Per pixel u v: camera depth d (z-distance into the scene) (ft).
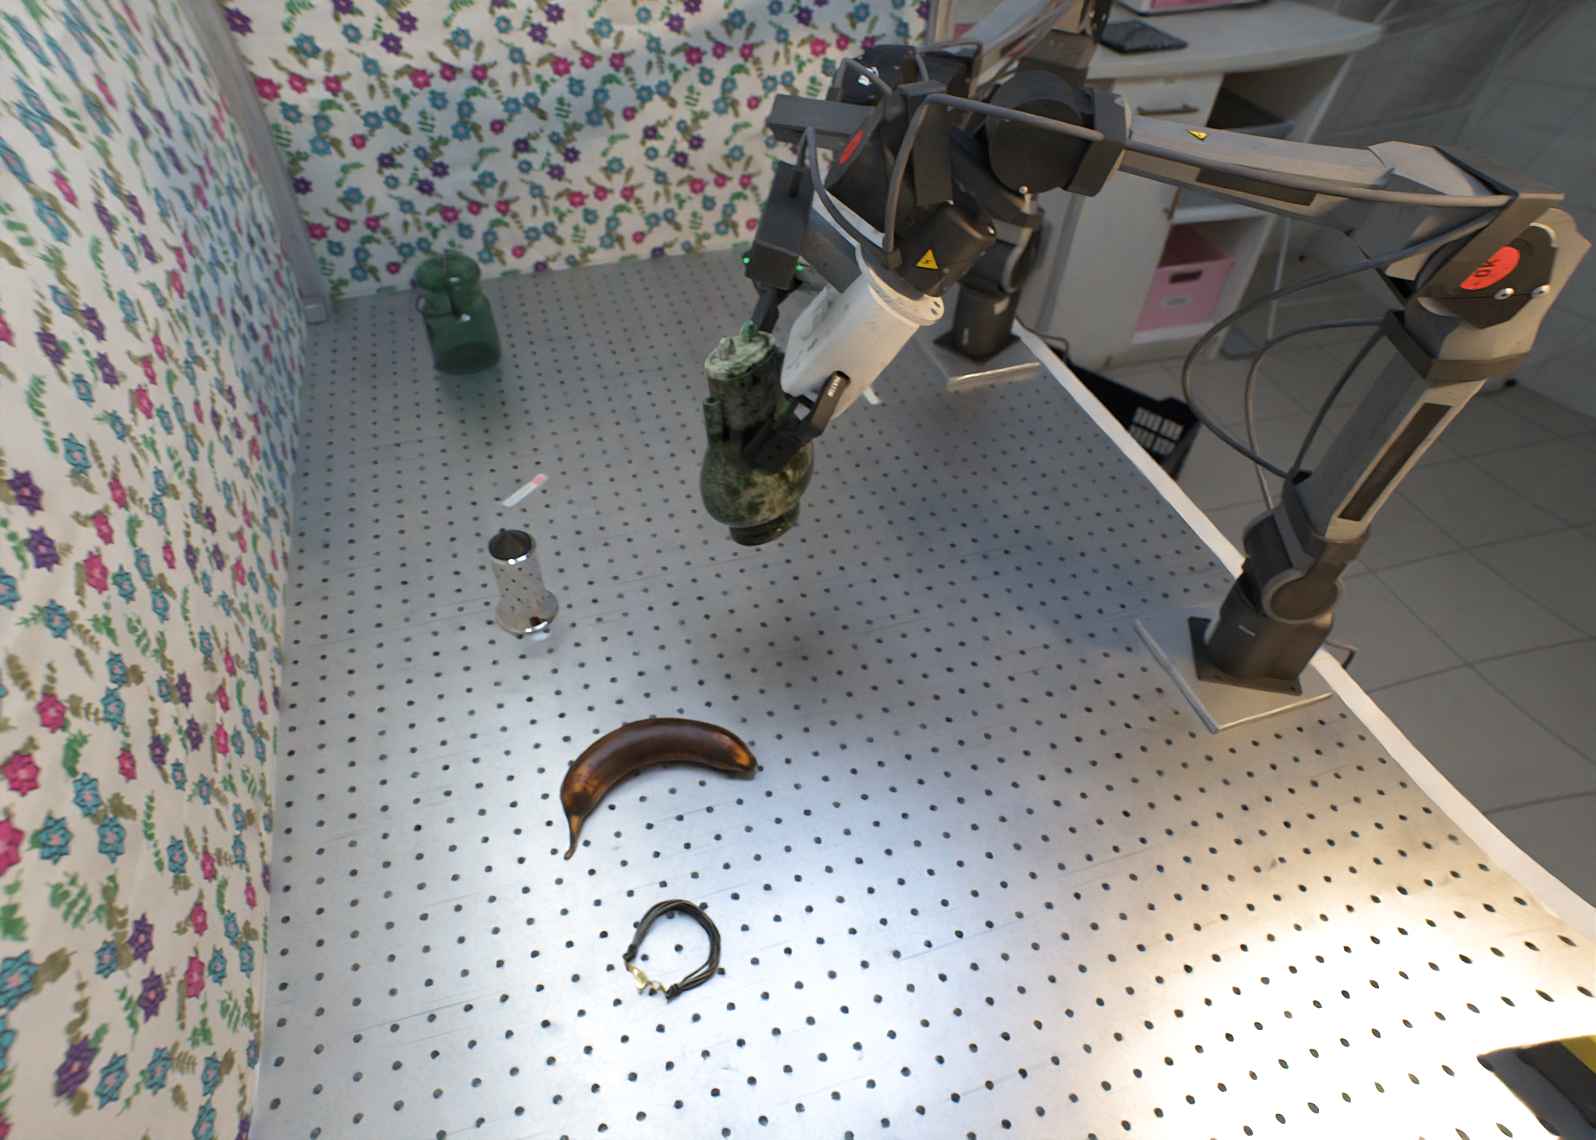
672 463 3.388
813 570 3.023
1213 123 8.351
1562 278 1.739
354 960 2.096
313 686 2.634
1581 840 5.571
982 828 2.388
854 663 2.755
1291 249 10.951
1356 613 6.802
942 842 2.356
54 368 1.718
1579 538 7.454
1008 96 1.695
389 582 2.927
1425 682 6.358
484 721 2.570
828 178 1.870
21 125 1.922
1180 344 9.075
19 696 1.406
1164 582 3.034
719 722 2.591
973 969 2.170
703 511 3.209
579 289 4.242
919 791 2.458
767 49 3.934
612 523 3.151
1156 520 3.247
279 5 3.314
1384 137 9.856
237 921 1.976
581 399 3.646
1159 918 2.230
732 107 4.071
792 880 2.272
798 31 3.918
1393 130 9.766
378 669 2.685
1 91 1.915
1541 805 5.713
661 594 2.927
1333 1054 2.020
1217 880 2.302
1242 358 9.218
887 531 3.166
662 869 2.282
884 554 3.086
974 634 2.850
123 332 2.033
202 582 2.195
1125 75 6.526
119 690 1.681
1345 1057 2.018
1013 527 3.199
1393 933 2.216
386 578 2.939
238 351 2.866
